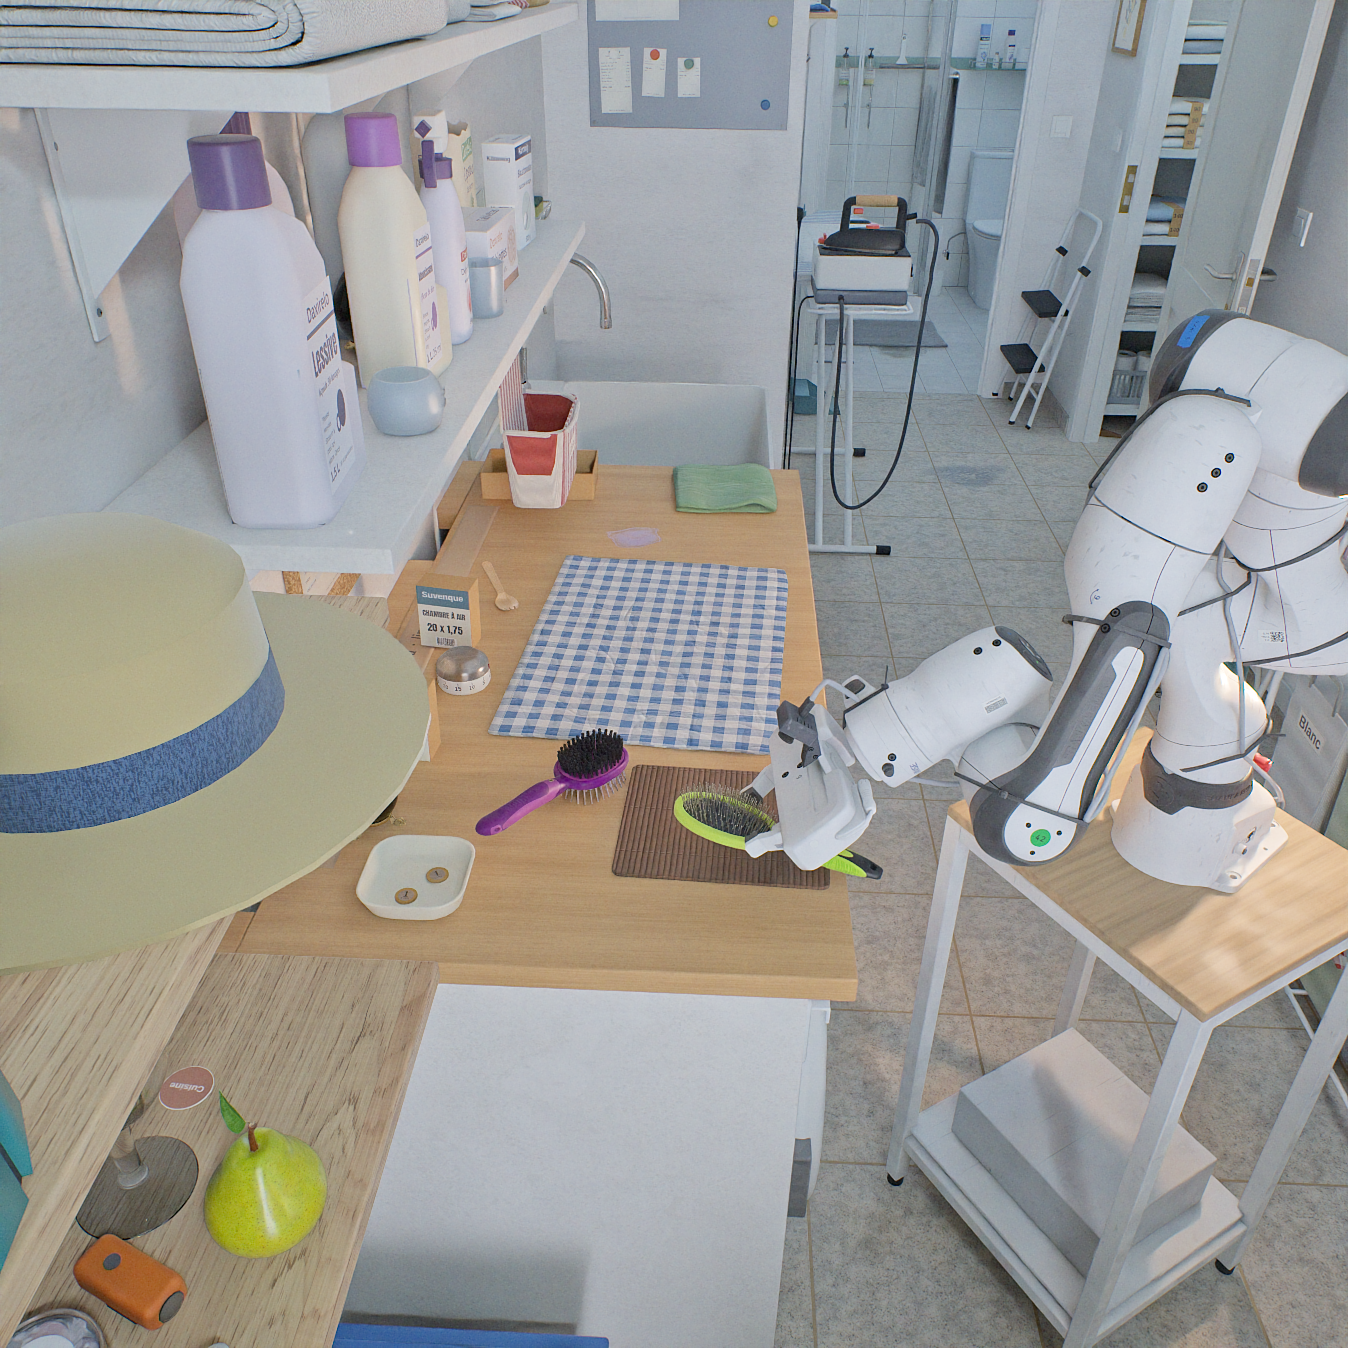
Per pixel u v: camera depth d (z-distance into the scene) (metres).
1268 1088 2.076
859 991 2.260
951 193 6.876
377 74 0.798
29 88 0.710
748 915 1.163
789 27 2.892
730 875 1.207
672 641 1.621
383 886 1.187
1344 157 2.775
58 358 0.859
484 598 1.730
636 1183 1.280
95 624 0.520
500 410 1.769
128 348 0.959
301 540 0.880
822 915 1.164
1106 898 1.351
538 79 2.913
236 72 0.701
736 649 1.601
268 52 0.714
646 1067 1.176
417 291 1.131
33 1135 0.413
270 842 0.541
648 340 3.333
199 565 0.572
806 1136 1.400
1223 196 3.181
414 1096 1.217
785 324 3.291
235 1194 0.694
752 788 1.171
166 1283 0.680
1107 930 1.306
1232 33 3.263
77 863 0.522
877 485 4.440
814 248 3.428
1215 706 1.267
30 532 0.588
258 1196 0.694
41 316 0.836
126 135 0.832
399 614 1.685
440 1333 1.245
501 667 1.563
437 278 1.284
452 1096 1.214
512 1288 1.403
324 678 0.658
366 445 1.051
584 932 1.140
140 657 0.522
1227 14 4.500
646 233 3.176
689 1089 1.191
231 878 0.521
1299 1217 1.863
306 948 1.118
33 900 0.504
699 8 2.879
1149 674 0.956
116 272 0.937
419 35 0.957
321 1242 0.737
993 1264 1.790
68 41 0.713
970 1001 2.242
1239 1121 2.016
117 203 0.858
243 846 0.537
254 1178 0.692
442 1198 1.312
